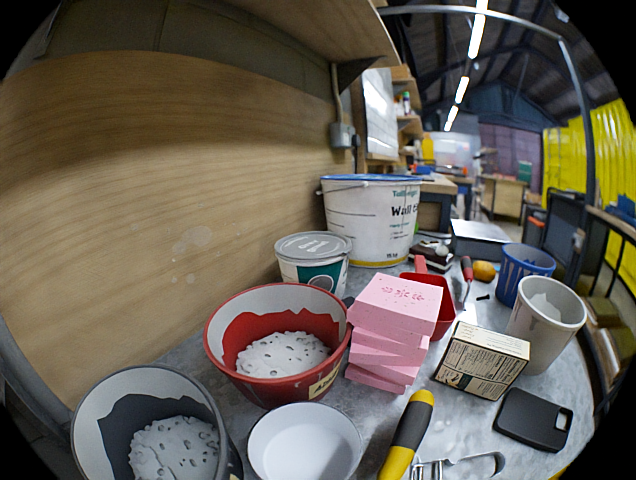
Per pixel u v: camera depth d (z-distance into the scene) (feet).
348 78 2.135
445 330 0.868
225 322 0.874
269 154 1.486
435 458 0.373
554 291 0.616
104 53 0.367
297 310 1.054
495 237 1.595
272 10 0.980
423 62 14.170
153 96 0.696
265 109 1.359
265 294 1.030
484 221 10.813
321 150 2.114
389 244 1.696
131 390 0.468
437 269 1.599
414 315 0.568
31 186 0.295
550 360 0.417
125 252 0.748
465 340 0.591
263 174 1.469
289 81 1.562
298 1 0.888
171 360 0.893
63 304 0.464
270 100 1.380
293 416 0.561
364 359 0.682
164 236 0.922
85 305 0.566
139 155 0.734
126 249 0.752
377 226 1.631
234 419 0.626
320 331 1.006
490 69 14.815
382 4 1.567
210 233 1.167
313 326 1.033
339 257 1.251
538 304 0.707
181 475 0.306
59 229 0.453
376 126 3.184
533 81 11.913
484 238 1.600
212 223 1.170
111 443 0.263
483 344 0.543
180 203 0.975
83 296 0.560
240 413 0.657
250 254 1.472
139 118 0.678
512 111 19.891
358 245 1.756
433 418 0.541
